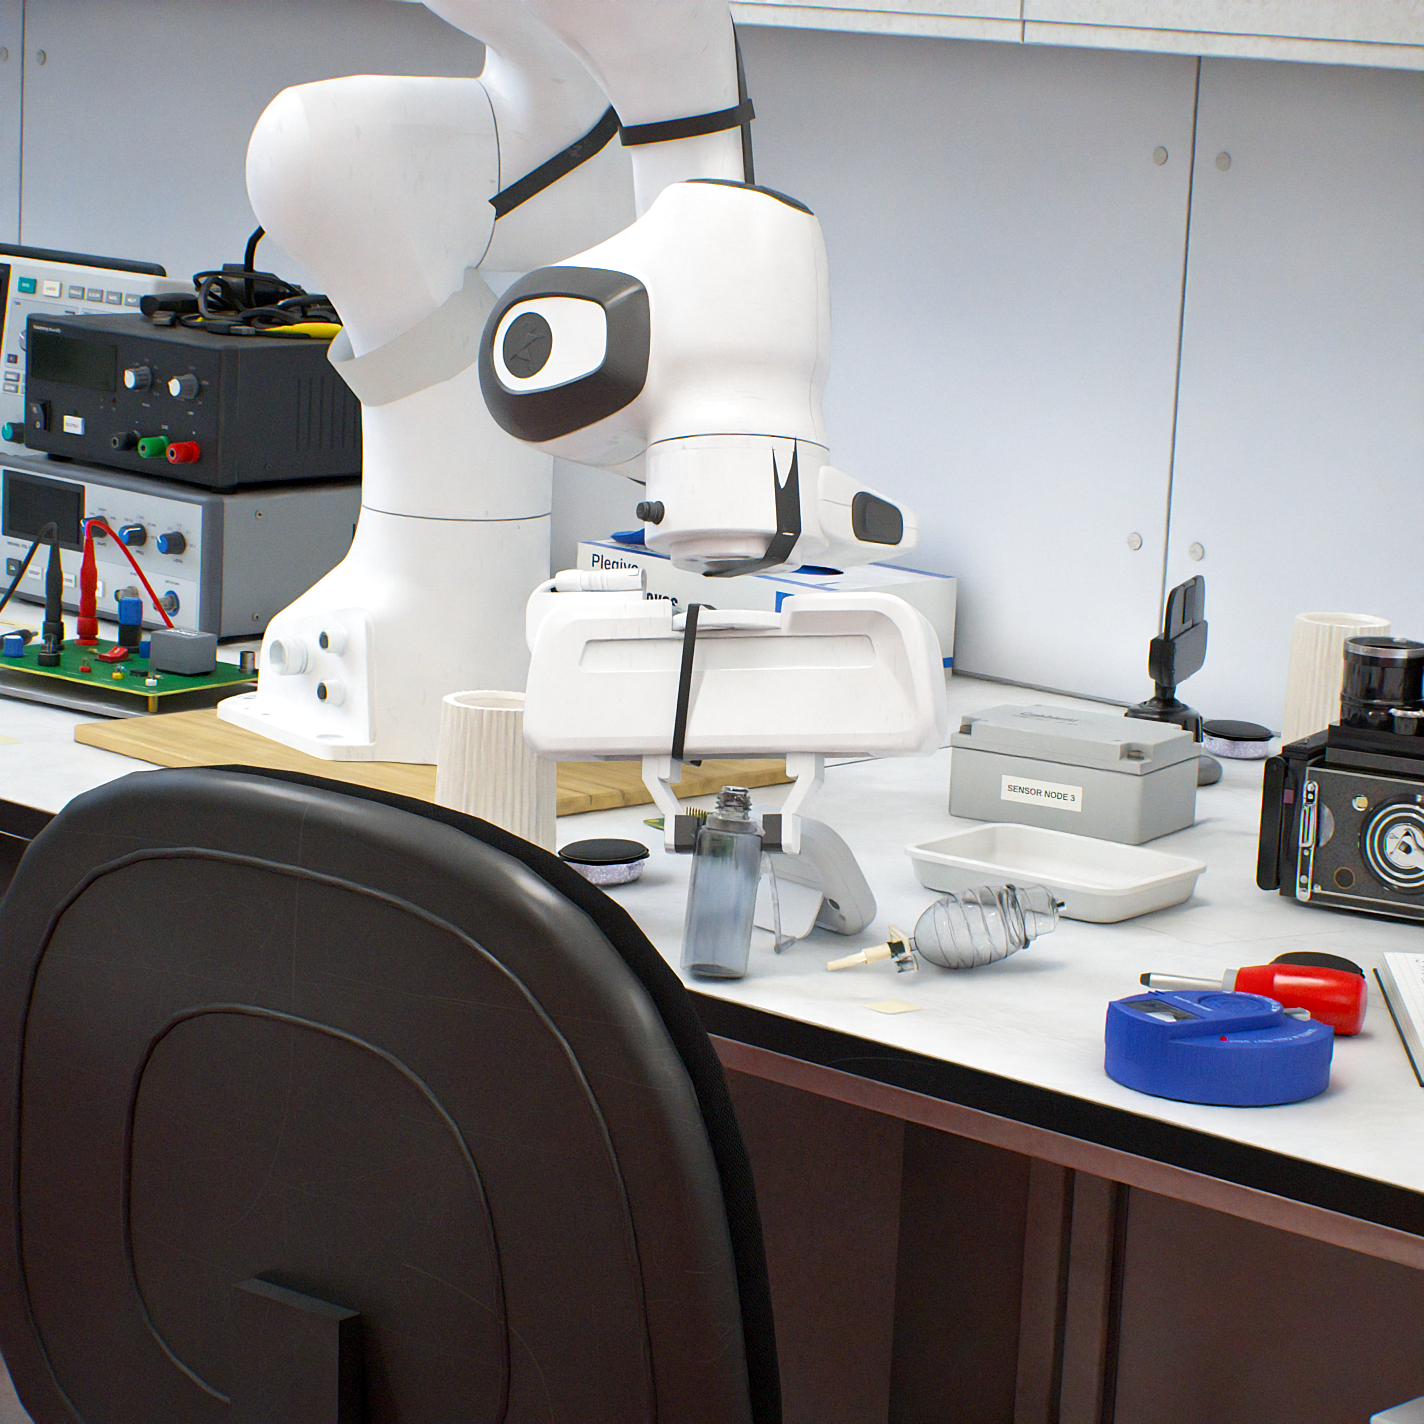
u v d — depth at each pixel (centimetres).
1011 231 280.8
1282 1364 268.8
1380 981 206.0
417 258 237.7
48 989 187.2
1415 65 237.1
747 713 199.9
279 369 285.6
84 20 344.1
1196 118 270.1
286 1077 178.0
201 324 292.5
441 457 241.1
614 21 210.1
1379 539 263.4
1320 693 251.3
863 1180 269.2
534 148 238.8
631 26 210.3
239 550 284.4
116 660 264.8
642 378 201.9
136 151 341.3
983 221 282.4
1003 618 284.7
